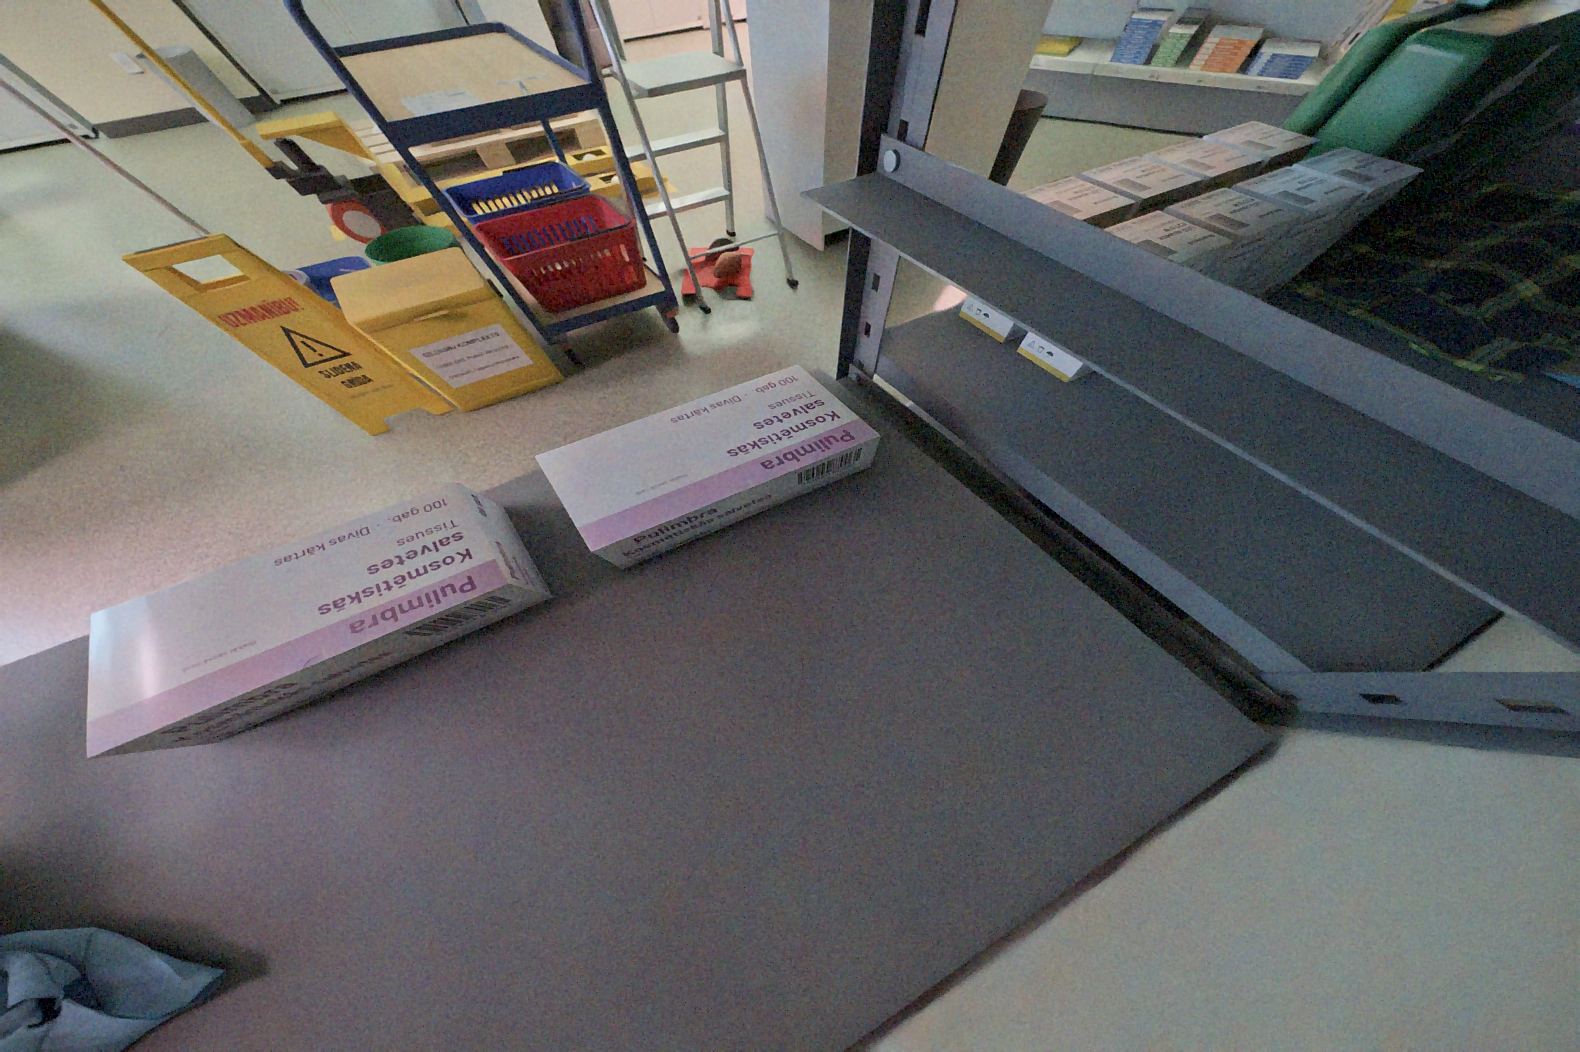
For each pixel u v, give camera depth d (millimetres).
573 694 273
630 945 214
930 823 236
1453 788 180
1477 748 192
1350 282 412
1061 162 2197
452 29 1159
